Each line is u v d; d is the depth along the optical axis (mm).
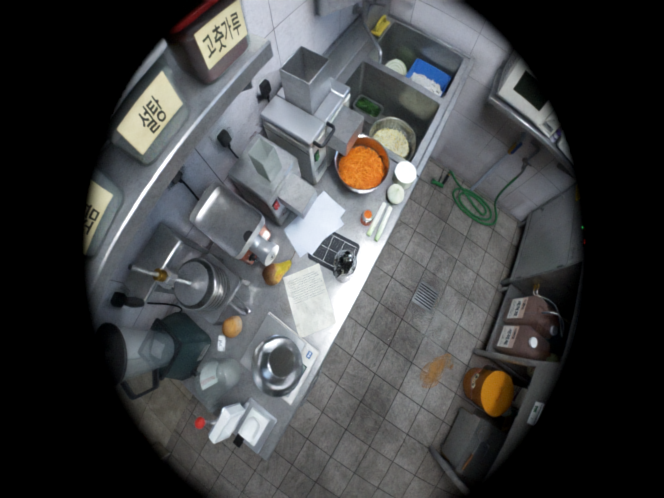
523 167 1348
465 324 1622
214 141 643
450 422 1468
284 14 607
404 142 1222
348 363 1566
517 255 1582
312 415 1487
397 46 1300
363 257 862
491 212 1804
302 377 752
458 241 1765
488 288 1681
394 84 1100
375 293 1674
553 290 1261
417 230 1784
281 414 739
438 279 1697
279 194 721
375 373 1550
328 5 670
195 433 1441
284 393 674
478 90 1244
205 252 769
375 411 1493
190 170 614
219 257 835
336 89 740
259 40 340
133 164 289
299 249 868
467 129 1504
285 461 1415
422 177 1889
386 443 1444
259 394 753
